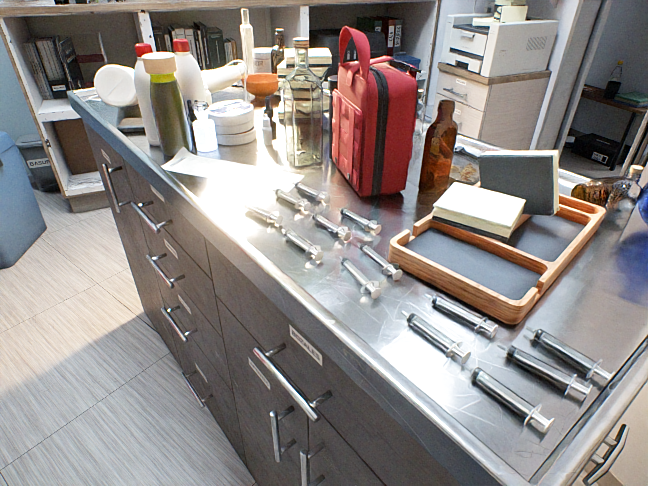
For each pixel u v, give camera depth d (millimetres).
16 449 1284
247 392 924
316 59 1004
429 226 645
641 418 1047
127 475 1223
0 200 1940
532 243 613
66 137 2383
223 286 787
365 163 712
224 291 794
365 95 655
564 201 699
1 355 1581
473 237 604
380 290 532
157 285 1316
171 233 950
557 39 2007
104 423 1357
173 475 1224
